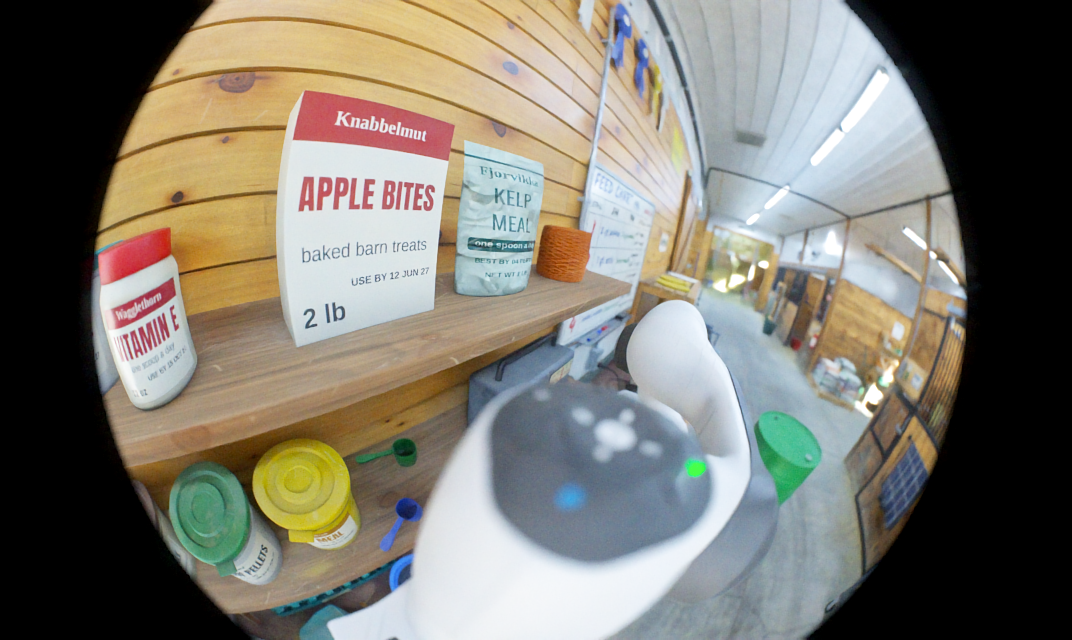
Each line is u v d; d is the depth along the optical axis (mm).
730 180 4749
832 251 5709
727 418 170
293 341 188
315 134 139
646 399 587
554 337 675
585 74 597
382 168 204
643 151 1122
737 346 4857
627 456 57
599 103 671
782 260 7991
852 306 2770
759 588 527
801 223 5001
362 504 322
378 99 274
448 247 484
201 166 113
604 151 824
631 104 881
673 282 1848
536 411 69
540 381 551
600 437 64
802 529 817
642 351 298
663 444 62
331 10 132
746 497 82
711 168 4121
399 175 222
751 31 738
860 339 2625
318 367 169
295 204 149
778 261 8006
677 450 60
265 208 215
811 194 2966
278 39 106
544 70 483
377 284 243
